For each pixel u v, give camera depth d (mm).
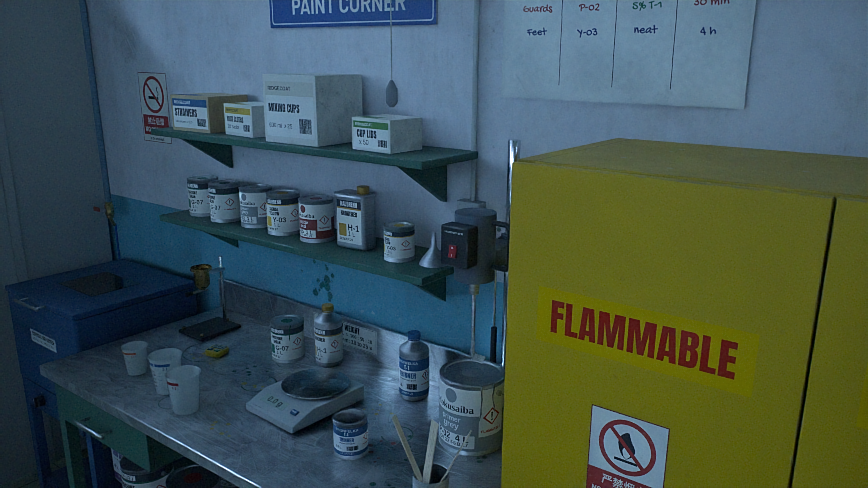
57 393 2374
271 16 2389
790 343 1112
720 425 1208
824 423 1106
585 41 1739
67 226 3154
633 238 1234
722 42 1551
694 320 1197
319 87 2031
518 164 1343
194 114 2411
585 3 1719
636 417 1302
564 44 1774
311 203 2197
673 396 1250
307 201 2197
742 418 1183
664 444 1279
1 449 3087
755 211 1103
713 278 1164
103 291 2764
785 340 1115
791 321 1104
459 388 1788
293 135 2110
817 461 1124
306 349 2478
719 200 1132
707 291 1174
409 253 2032
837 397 1086
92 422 2212
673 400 1251
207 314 2802
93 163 3199
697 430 1236
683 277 1194
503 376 1835
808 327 1091
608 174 1237
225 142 2273
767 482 1180
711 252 1157
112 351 2452
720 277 1157
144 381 2231
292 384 2079
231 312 2825
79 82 3091
